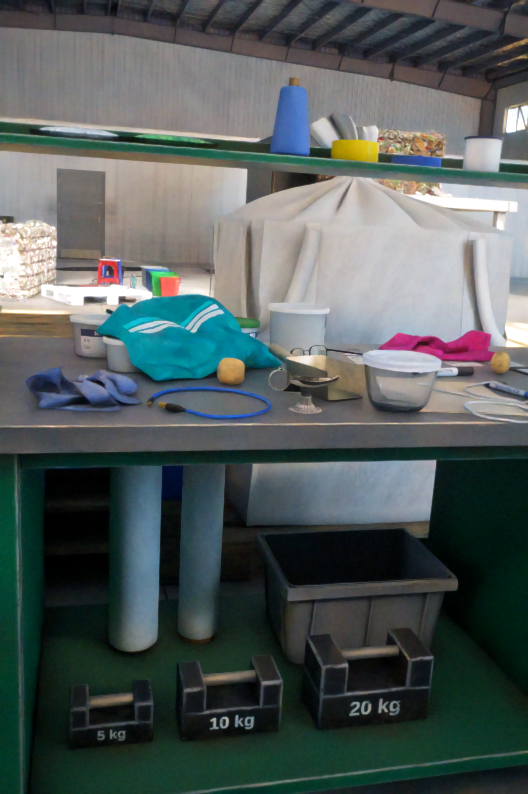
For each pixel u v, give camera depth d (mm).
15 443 1011
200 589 1684
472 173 1650
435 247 2429
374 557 1923
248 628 1796
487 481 1747
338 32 29737
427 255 2427
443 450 1227
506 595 1668
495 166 1725
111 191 18527
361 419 1143
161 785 1284
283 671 1631
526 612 1593
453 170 1639
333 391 1319
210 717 1394
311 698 1479
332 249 2356
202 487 1630
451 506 1916
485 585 1755
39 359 1462
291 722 1465
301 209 2486
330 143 2659
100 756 1344
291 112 1608
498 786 1594
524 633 1600
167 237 19086
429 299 2463
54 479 2460
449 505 1926
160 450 1060
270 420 1107
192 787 1283
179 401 1191
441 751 1408
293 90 1603
